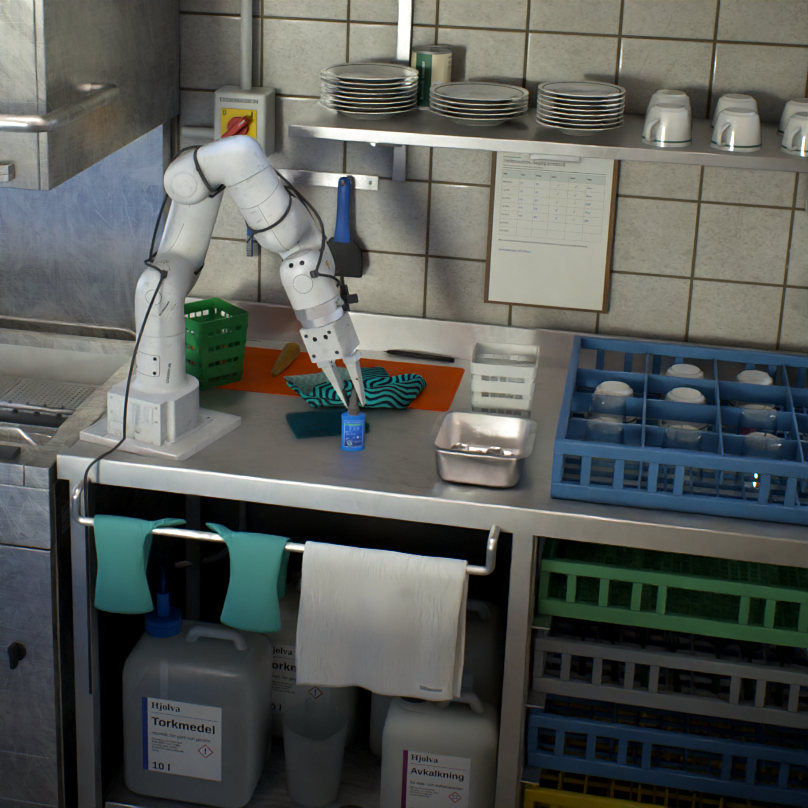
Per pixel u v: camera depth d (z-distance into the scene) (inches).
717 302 112.26
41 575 99.10
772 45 106.43
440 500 92.37
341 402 106.20
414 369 114.54
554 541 99.20
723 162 97.58
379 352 118.02
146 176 116.98
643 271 112.81
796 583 100.52
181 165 95.47
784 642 93.92
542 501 93.64
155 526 94.69
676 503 92.46
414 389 108.32
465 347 116.75
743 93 107.70
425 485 95.44
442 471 95.46
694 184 110.22
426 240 115.82
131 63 105.63
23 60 91.54
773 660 112.50
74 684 104.74
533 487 95.52
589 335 114.37
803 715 95.01
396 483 95.62
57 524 99.08
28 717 102.47
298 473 96.70
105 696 111.23
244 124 111.82
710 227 110.84
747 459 90.90
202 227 101.82
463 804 101.50
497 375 101.49
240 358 110.83
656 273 112.64
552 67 110.09
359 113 103.91
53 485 97.88
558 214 112.40
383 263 117.02
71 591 102.61
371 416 105.84
